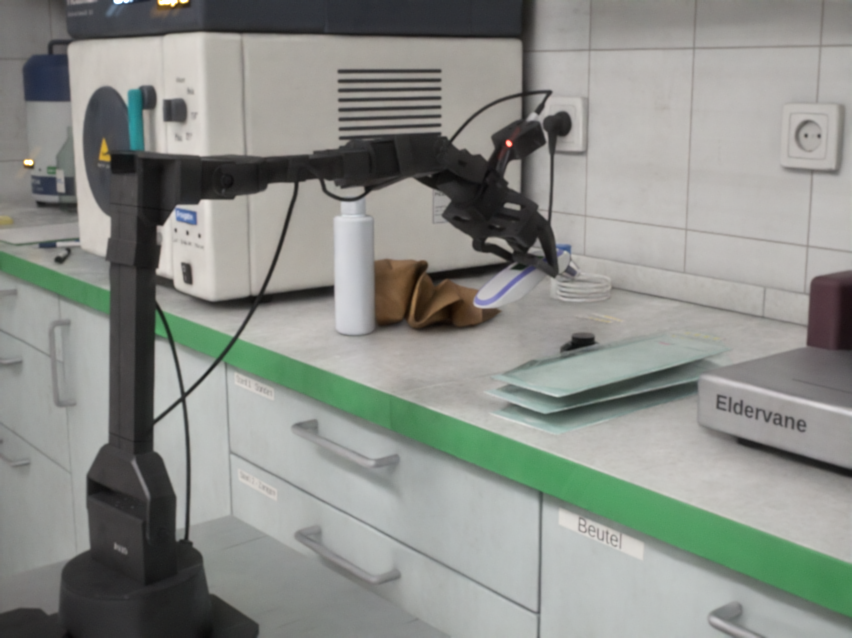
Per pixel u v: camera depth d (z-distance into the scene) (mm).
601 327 1490
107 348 1837
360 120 1661
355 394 1237
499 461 1059
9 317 2212
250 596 1165
